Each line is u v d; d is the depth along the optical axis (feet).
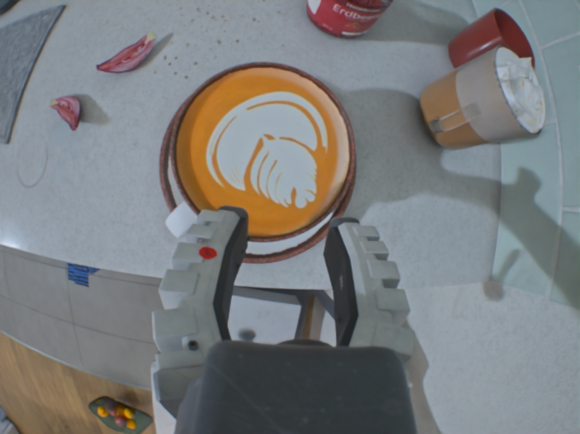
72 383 3.208
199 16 0.684
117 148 0.673
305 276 0.789
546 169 0.666
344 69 0.775
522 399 0.567
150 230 0.706
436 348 1.215
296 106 0.518
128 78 0.661
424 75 0.828
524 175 0.783
